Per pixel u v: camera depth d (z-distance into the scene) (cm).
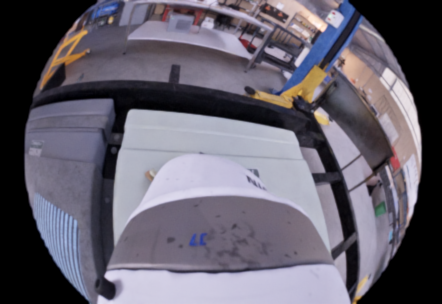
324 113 258.9
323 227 42.0
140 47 165.6
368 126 93.8
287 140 57.4
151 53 162.9
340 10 70.6
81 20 144.0
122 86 40.2
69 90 31.1
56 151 23.8
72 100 34.7
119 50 148.7
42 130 22.4
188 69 164.5
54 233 13.7
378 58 312.2
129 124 37.6
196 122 46.0
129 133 36.7
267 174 45.1
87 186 24.8
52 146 23.4
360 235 129.7
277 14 382.3
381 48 196.3
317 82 163.3
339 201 73.9
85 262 15.7
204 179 6.3
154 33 155.2
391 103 318.4
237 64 218.6
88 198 23.7
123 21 203.9
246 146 48.4
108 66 125.5
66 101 31.5
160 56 164.1
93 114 34.6
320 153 91.6
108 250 25.4
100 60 126.8
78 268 13.4
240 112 59.5
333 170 81.1
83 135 30.1
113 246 26.7
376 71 364.6
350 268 49.7
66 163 24.0
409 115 212.2
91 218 22.7
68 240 15.9
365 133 98.7
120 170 30.8
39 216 11.4
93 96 38.0
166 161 36.4
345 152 214.3
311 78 158.1
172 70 73.8
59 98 30.2
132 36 136.3
